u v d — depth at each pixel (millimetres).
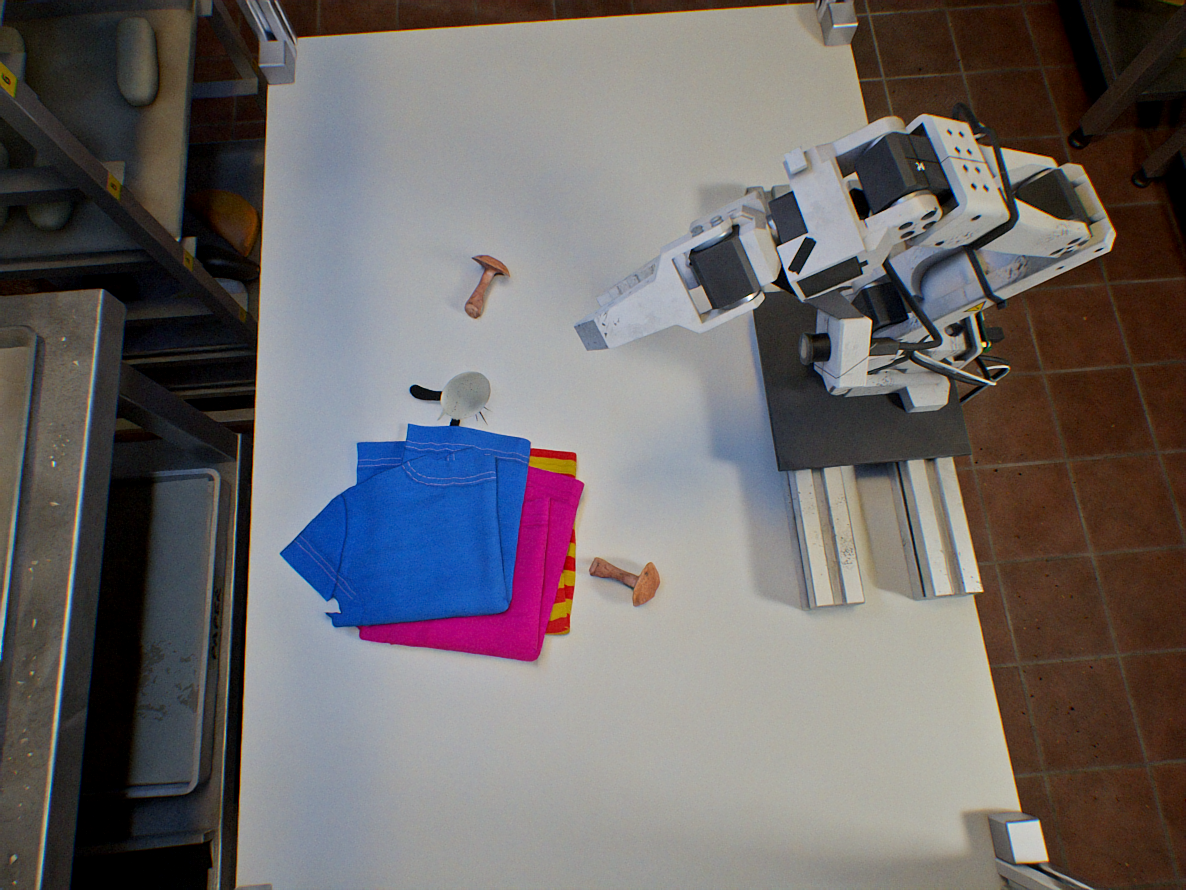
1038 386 1632
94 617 672
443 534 613
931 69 1865
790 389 625
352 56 776
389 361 682
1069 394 1627
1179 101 1838
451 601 591
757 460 656
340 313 695
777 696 602
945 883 565
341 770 587
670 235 718
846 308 372
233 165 1332
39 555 653
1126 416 1613
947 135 345
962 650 611
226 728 972
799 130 751
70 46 1033
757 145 746
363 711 599
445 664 609
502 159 741
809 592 594
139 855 911
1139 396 1626
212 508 1022
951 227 346
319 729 595
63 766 618
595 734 594
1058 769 1419
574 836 574
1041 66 1867
